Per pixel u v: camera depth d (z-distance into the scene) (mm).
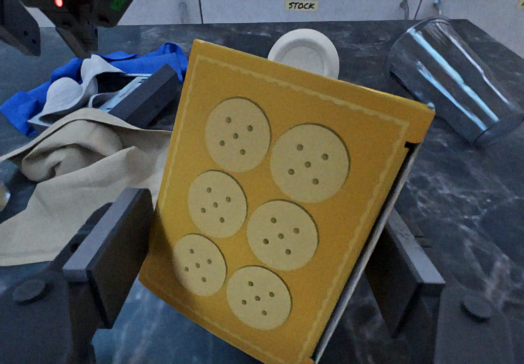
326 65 271
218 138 81
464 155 317
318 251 76
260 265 82
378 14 786
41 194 240
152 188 279
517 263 235
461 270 230
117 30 524
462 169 303
